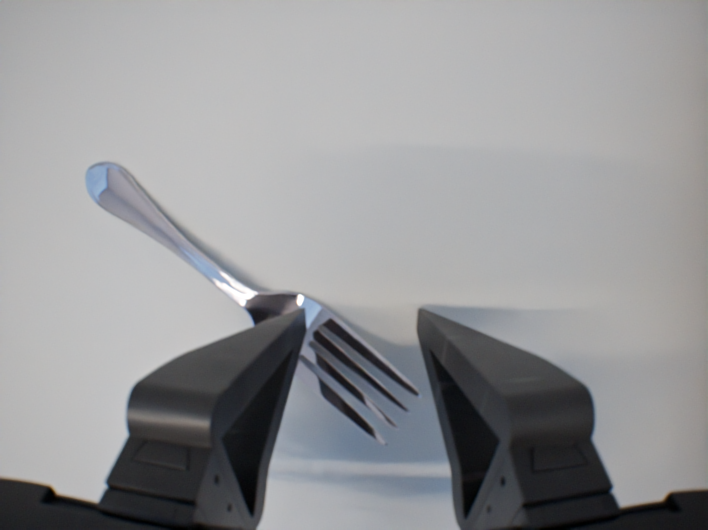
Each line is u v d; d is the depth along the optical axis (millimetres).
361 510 144
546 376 78
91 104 181
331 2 173
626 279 145
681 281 141
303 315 140
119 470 62
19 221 177
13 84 191
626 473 134
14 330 169
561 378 76
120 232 168
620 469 135
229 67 173
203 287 161
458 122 159
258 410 110
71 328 165
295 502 146
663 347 139
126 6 188
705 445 131
